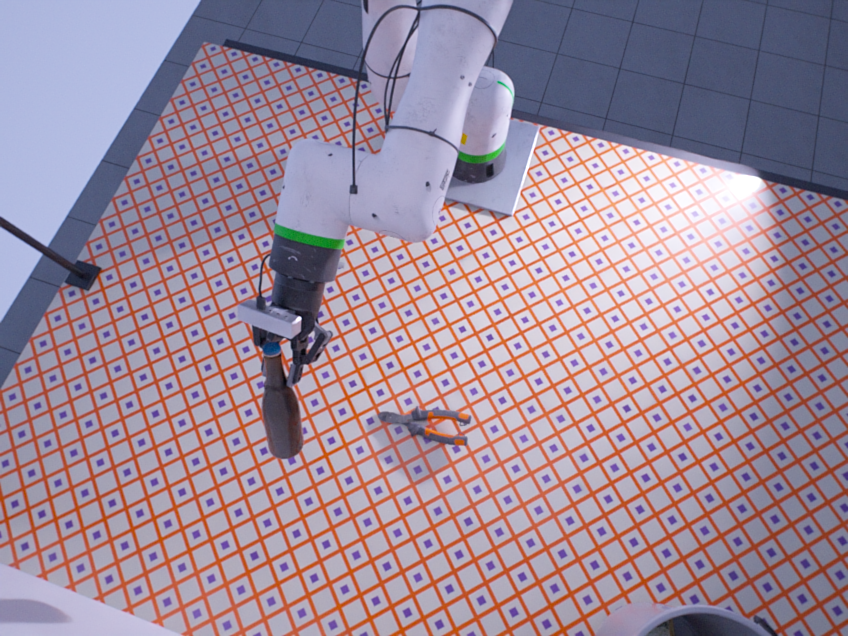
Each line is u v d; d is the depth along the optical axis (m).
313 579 1.019
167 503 1.070
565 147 1.325
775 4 2.633
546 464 1.079
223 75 1.422
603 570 1.014
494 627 0.987
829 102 2.436
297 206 0.739
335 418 1.119
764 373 1.130
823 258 1.213
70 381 1.157
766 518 1.037
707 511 1.044
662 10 2.636
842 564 1.008
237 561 1.033
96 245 1.264
